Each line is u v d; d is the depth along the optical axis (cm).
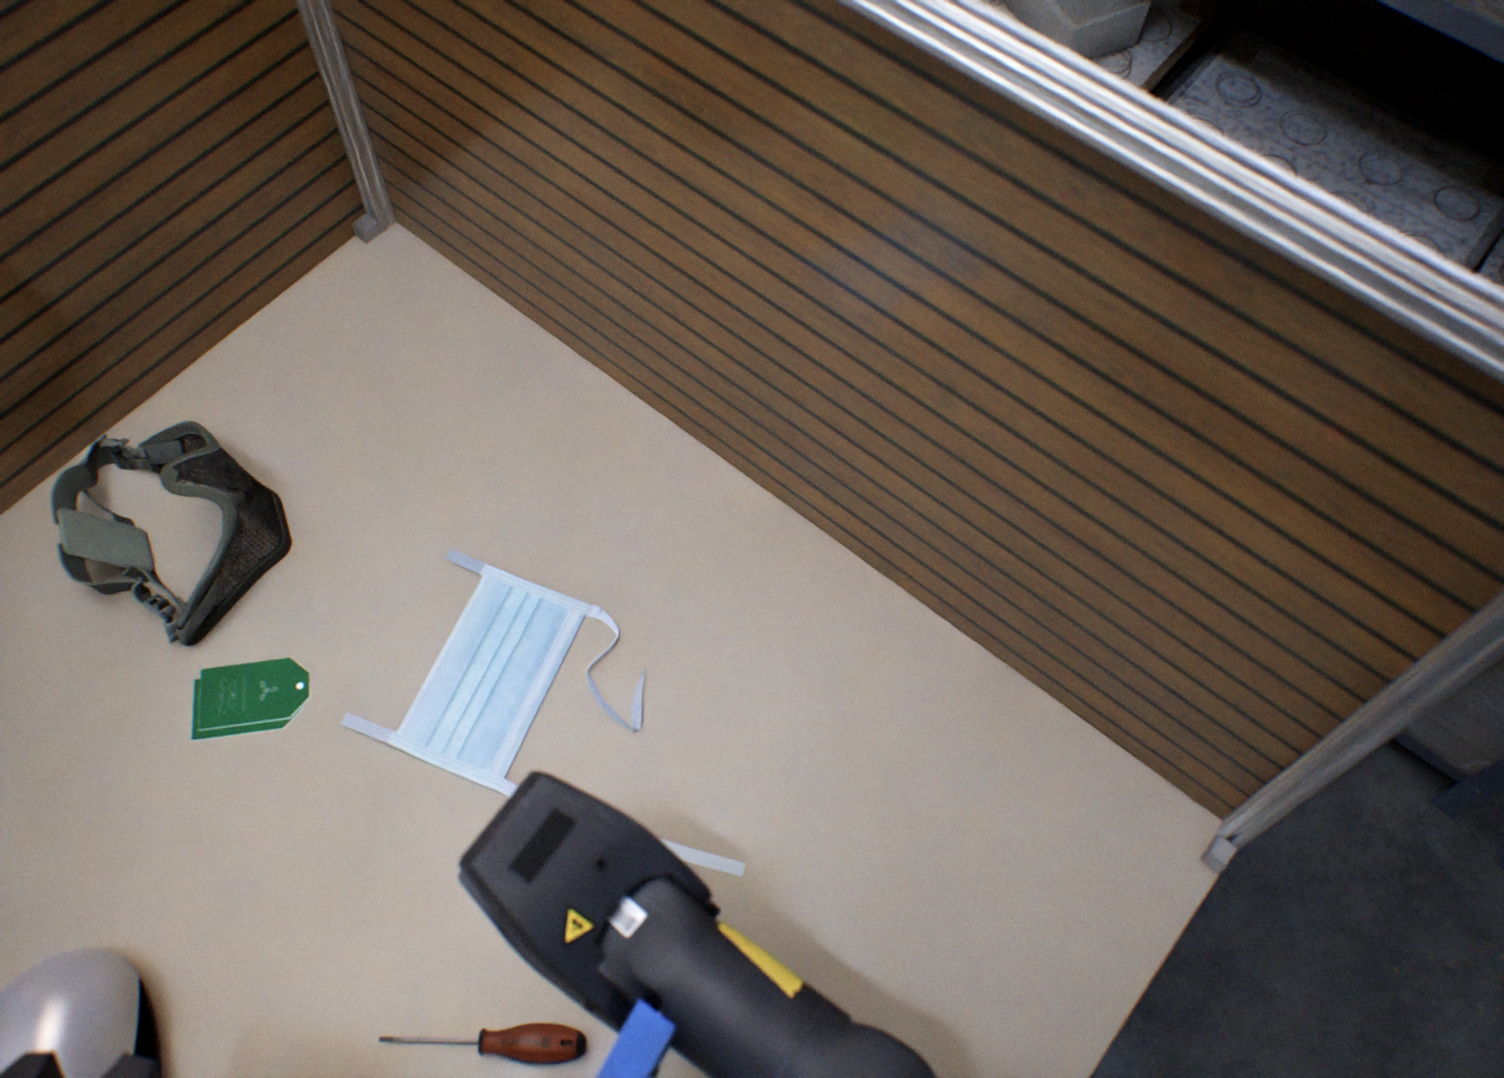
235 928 97.1
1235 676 87.7
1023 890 99.7
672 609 110.2
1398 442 64.3
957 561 102.0
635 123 89.3
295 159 116.3
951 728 105.8
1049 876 100.3
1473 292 55.3
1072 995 96.2
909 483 98.6
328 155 119.3
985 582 101.4
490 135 104.2
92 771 102.5
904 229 78.1
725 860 100.2
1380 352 61.2
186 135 105.2
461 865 64.1
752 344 99.7
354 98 114.9
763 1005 63.5
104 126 98.7
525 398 120.0
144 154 103.1
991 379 82.7
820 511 111.8
